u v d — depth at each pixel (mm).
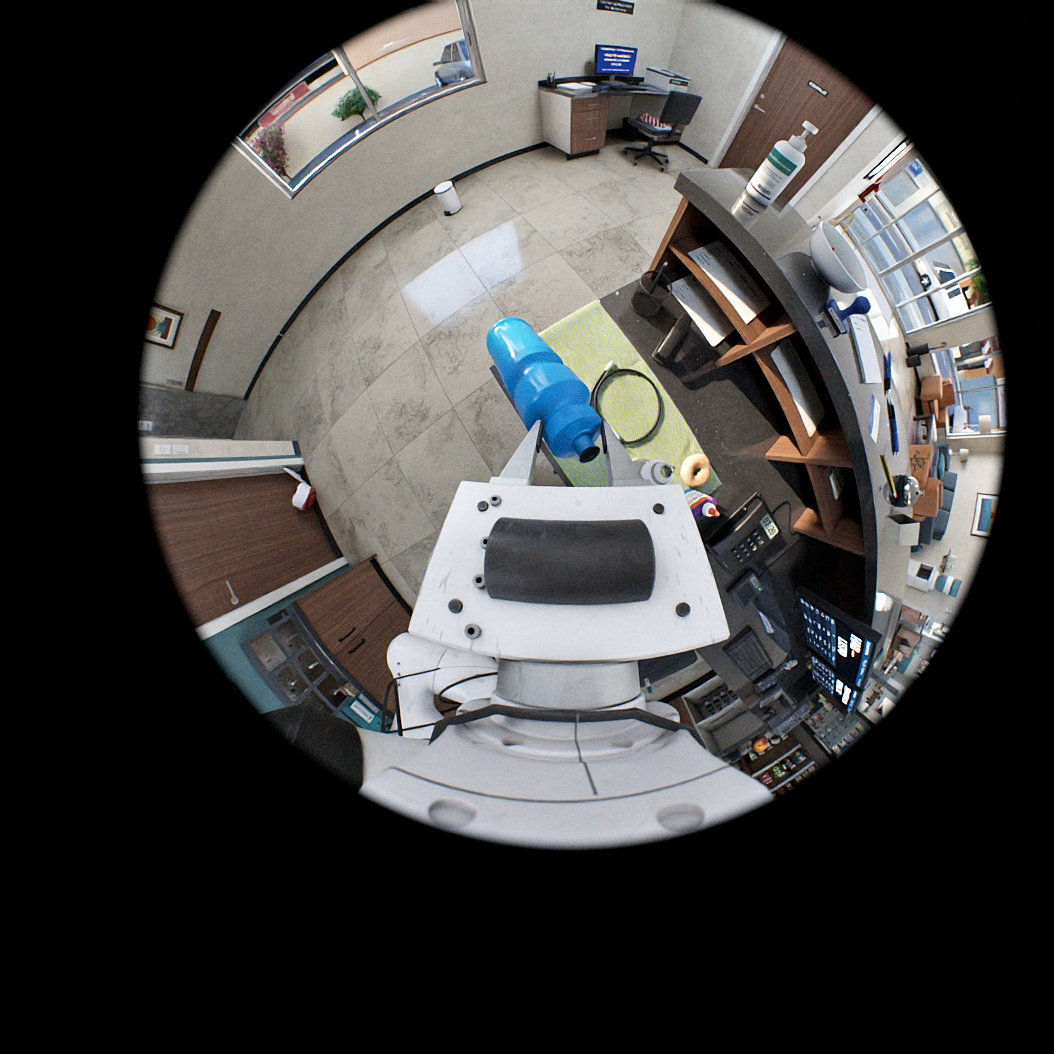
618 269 1428
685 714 815
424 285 1405
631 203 1506
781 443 502
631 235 1464
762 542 453
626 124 1417
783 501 514
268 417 1280
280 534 785
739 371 546
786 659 438
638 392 535
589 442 189
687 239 425
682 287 562
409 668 203
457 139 1103
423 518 1256
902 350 1522
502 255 1430
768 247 236
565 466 517
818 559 491
